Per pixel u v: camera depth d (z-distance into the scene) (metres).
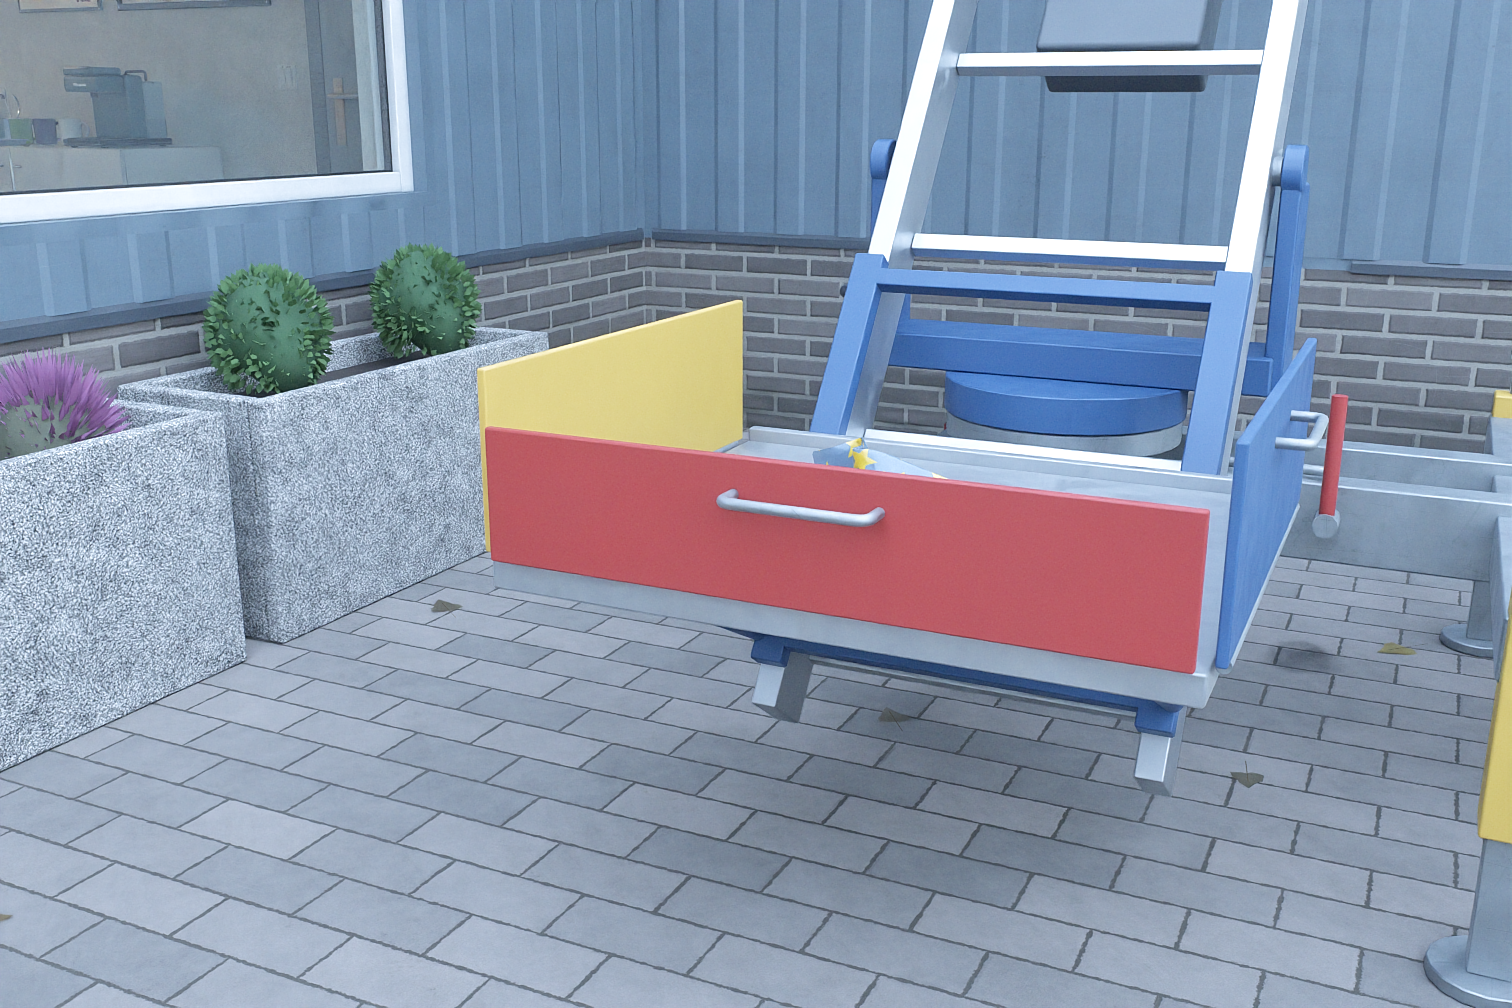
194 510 2.547
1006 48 4.010
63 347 2.727
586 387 1.805
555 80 4.078
